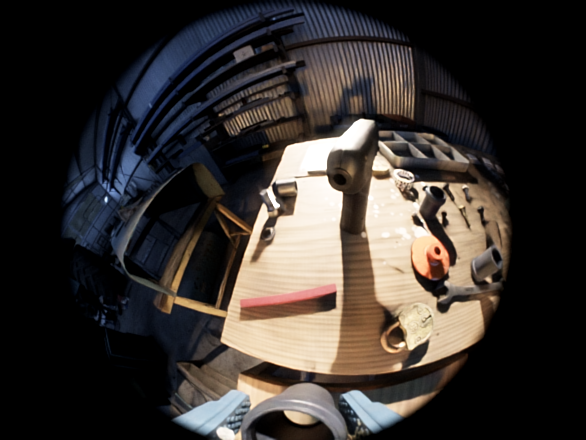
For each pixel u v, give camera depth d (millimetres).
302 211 293
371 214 234
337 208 269
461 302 78
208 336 880
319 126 1947
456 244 128
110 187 3688
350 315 149
